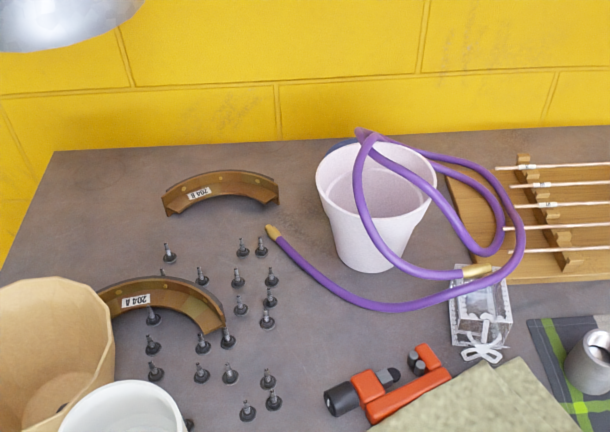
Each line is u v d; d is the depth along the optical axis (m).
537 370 0.547
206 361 0.568
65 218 0.728
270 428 0.516
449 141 0.813
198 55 0.728
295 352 0.571
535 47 0.733
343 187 0.646
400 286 0.627
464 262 0.648
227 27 0.701
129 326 0.603
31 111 0.782
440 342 0.573
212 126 0.810
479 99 0.790
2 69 0.732
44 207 0.744
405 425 0.496
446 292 0.549
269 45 0.720
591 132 0.816
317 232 0.692
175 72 0.745
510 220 0.677
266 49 0.724
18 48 0.495
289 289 0.629
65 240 0.699
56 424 0.407
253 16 0.692
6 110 0.779
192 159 0.806
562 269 0.615
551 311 0.595
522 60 0.747
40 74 0.740
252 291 0.629
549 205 0.663
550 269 0.621
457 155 0.789
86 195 0.758
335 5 0.685
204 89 0.765
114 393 0.364
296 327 0.593
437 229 0.688
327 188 0.624
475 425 0.497
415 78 0.762
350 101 0.786
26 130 0.805
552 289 0.616
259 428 0.516
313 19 0.697
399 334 0.582
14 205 0.912
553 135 0.813
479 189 0.708
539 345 0.565
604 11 0.696
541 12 0.697
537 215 0.675
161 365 0.567
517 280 0.616
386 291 0.622
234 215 0.719
